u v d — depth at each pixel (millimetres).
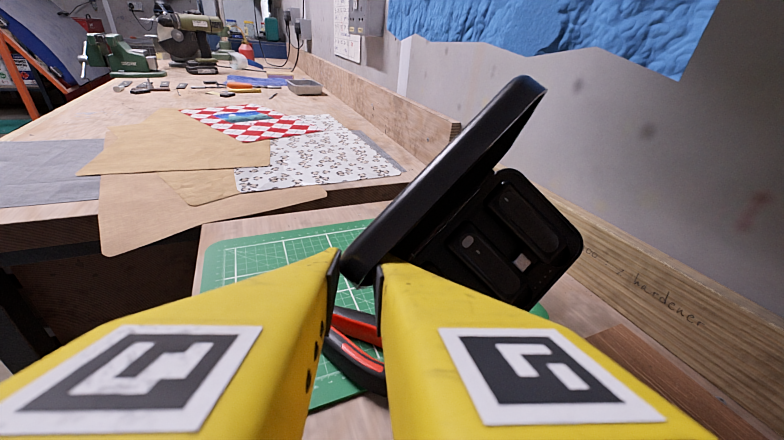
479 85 482
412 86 673
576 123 348
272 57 2194
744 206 236
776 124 216
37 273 460
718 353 245
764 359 222
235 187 473
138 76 1170
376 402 219
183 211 411
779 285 225
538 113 391
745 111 229
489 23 162
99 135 627
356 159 616
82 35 3018
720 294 240
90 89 3451
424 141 618
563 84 355
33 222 370
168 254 520
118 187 446
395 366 52
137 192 439
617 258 307
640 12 106
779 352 215
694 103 254
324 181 517
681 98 261
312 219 419
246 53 1795
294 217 420
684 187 267
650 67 106
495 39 160
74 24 3014
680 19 97
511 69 421
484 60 465
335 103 1064
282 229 393
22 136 591
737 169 236
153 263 518
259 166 542
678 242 276
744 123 230
